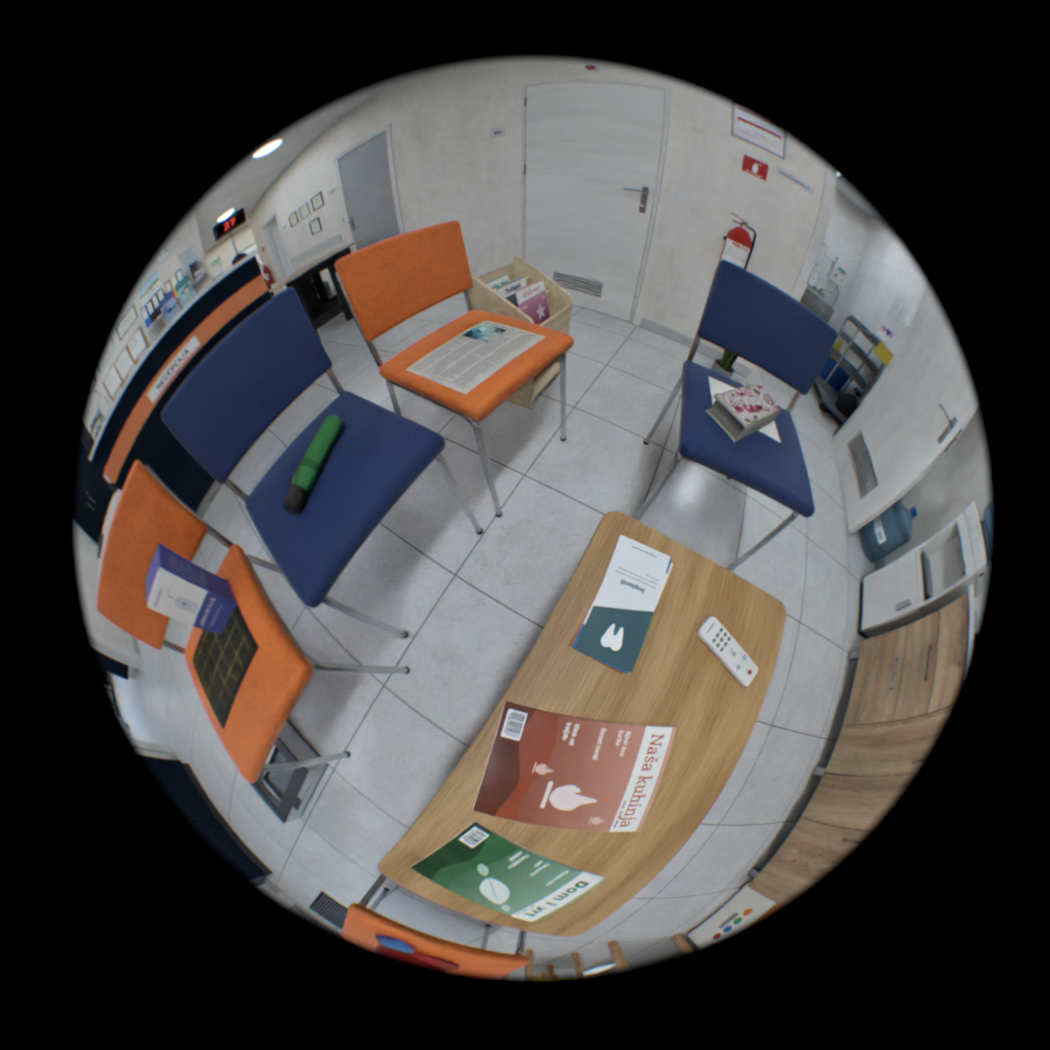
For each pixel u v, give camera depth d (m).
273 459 1.158
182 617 0.221
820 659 0.710
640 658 0.398
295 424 1.274
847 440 1.130
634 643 0.406
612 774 0.308
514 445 1.155
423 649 0.800
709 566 0.465
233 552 0.422
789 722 0.612
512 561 0.937
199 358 0.569
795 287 0.776
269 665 0.328
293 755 0.466
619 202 0.957
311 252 1.949
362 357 1.546
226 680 0.286
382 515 0.497
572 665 0.396
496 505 0.945
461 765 0.318
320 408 1.319
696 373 0.688
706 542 0.970
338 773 0.557
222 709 0.249
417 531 0.980
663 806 0.271
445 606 0.865
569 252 1.446
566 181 0.928
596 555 0.476
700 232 0.892
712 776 0.286
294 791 0.388
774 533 0.647
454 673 0.772
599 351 1.509
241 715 0.261
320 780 0.522
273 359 0.401
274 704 0.295
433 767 0.623
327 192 1.033
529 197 1.121
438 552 0.947
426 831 0.247
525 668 0.394
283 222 1.336
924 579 0.316
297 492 0.447
